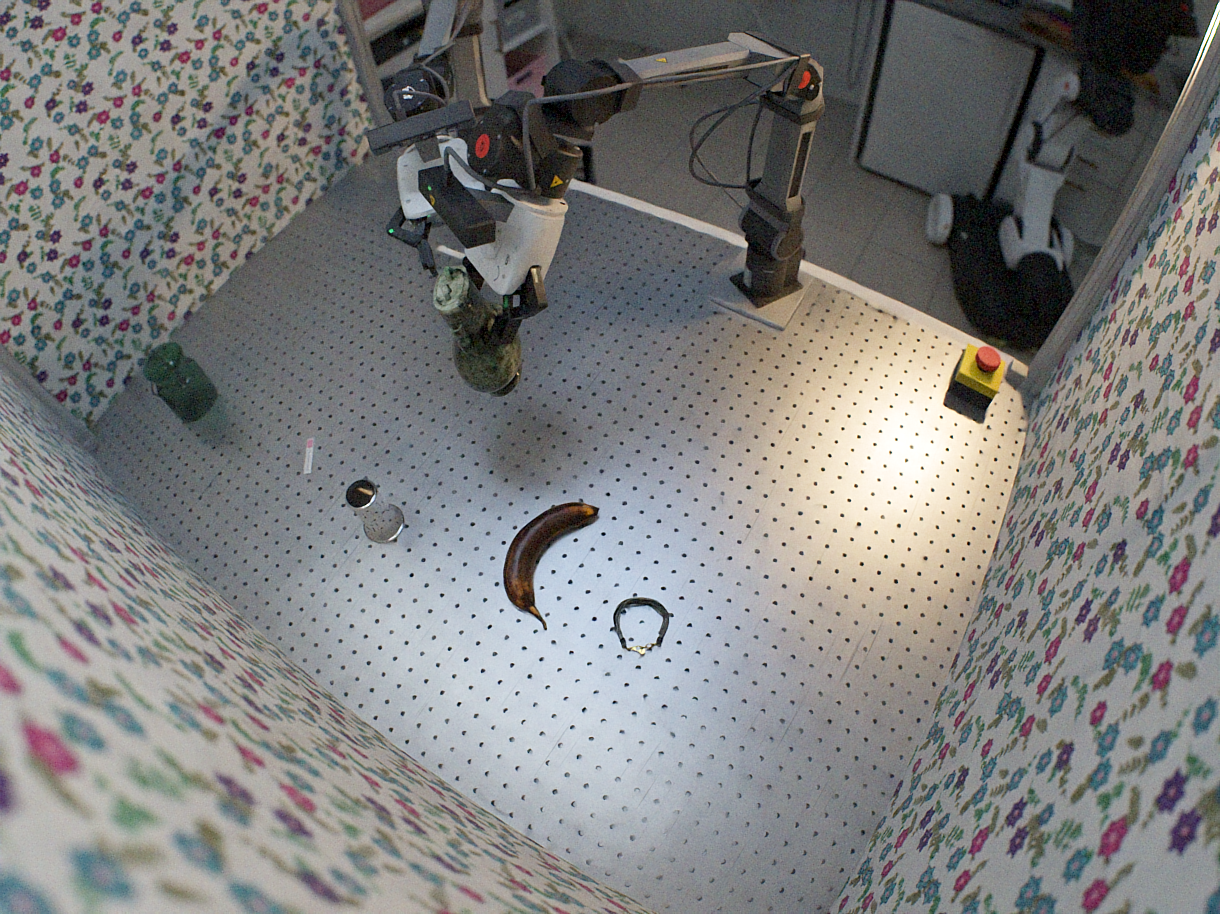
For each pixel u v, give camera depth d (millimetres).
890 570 803
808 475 878
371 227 1198
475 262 701
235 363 1051
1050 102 1575
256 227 1170
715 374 969
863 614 778
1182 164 496
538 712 746
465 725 742
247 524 891
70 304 870
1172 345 444
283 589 839
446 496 895
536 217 629
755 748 709
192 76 861
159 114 848
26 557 267
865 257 2256
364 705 757
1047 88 1729
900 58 1980
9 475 364
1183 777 217
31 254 759
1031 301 1787
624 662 771
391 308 1080
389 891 249
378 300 1092
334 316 1083
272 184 1149
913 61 1959
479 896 329
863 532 832
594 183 2382
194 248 1061
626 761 712
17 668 164
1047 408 818
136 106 800
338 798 346
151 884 123
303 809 282
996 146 2024
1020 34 1608
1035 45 1650
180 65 828
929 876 440
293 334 1071
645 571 827
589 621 799
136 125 820
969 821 438
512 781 706
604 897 552
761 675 752
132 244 934
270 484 923
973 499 842
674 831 668
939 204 2144
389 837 338
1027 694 473
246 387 1021
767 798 678
